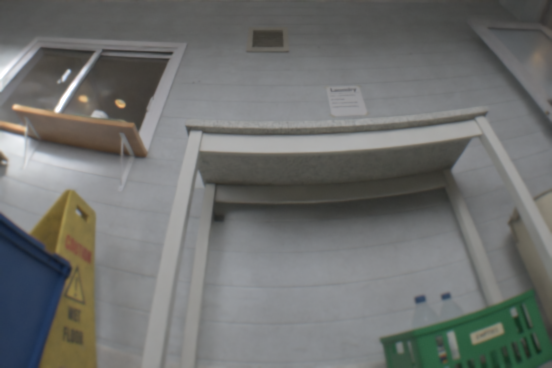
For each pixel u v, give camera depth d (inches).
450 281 30.64
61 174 46.05
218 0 110.41
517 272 28.73
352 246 38.27
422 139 37.28
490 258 32.22
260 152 36.59
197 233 40.14
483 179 45.78
